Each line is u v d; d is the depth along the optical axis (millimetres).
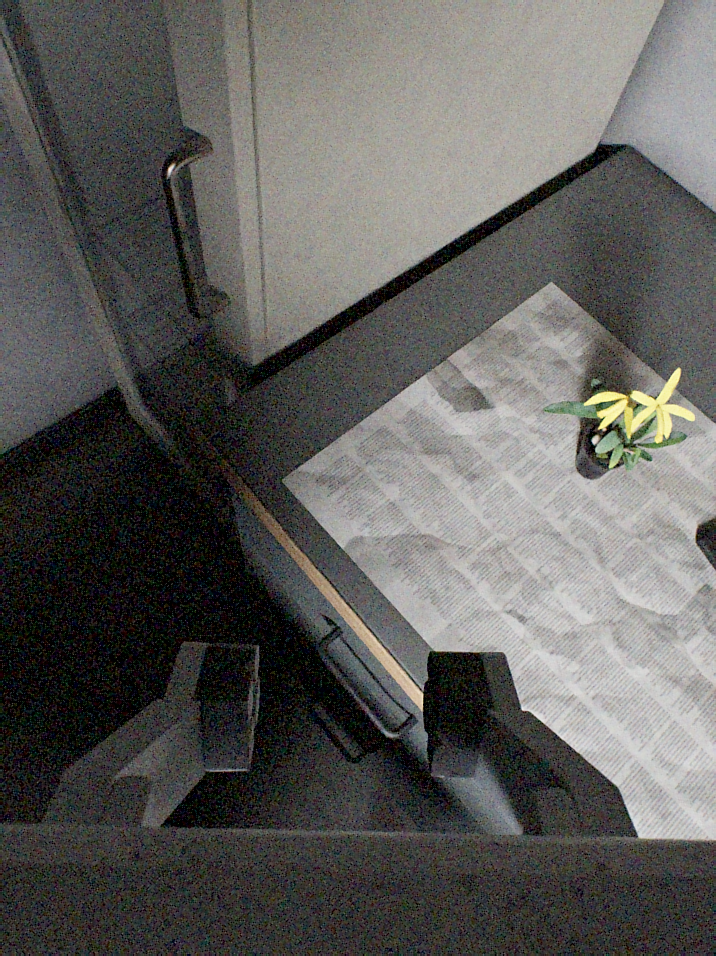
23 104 829
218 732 125
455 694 125
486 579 625
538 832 102
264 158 506
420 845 89
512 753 118
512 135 723
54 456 1607
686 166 835
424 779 903
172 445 1424
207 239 616
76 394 1520
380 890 83
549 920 81
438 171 678
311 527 631
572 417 702
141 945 76
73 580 1496
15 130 910
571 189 832
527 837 92
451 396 699
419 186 676
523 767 116
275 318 678
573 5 623
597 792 107
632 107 845
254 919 79
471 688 127
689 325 764
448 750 128
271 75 454
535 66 656
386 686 747
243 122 470
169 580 1514
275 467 652
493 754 123
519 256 783
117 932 77
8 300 1209
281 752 1395
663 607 629
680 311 771
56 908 79
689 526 664
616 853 90
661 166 860
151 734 113
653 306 771
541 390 711
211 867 85
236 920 79
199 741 124
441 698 124
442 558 629
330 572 616
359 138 561
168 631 1471
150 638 1462
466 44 564
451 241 811
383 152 596
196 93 478
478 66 596
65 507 1560
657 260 799
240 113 463
